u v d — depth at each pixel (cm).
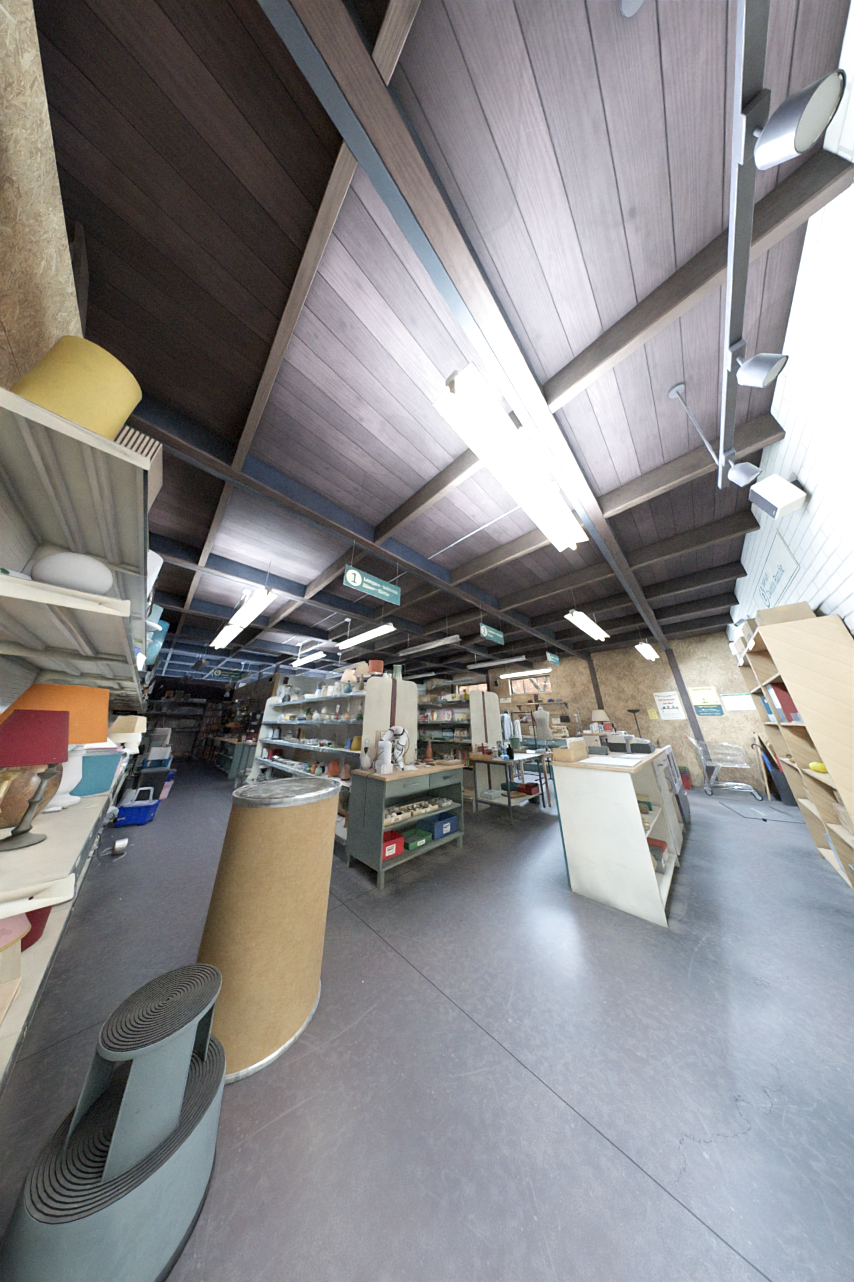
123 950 152.4
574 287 118.9
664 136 88.1
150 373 147.2
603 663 715.3
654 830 258.0
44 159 80.8
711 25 73.8
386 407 163.7
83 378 84.3
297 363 143.5
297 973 115.3
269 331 131.7
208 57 77.1
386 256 110.7
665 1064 101.2
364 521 255.9
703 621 493.5
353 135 77.4
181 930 167.8
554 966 143.2
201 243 107.4
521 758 396.3
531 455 139.8
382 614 428.4
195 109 83.7
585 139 88.5
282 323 114.5
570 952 152.0
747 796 464.9
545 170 93.5
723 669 558.3
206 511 243.3
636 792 274.3
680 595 408.4
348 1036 110.9
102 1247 56.3
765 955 148.5
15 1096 91.3
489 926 172.0
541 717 591.3
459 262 99.3
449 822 283.4
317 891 130.1
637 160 91.9
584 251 109.8
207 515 248.0
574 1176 75.8
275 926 114.8
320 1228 67.7
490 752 393.4
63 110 83.6
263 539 280.5
